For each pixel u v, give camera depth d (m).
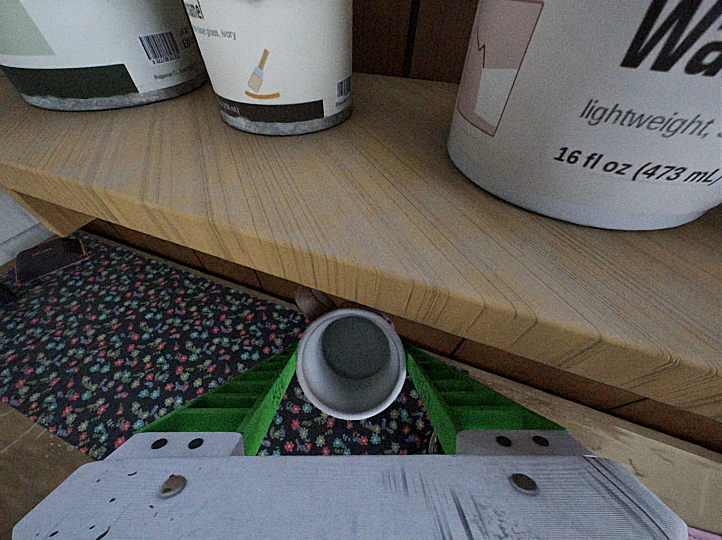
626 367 0.063
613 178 0.070
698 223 0.085
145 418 0.386
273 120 0.120
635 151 0.064
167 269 0.575
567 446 0.084
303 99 0.116
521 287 0.067
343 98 0.130
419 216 0.086
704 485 0.342
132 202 0.093
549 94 0.066
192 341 0.465
